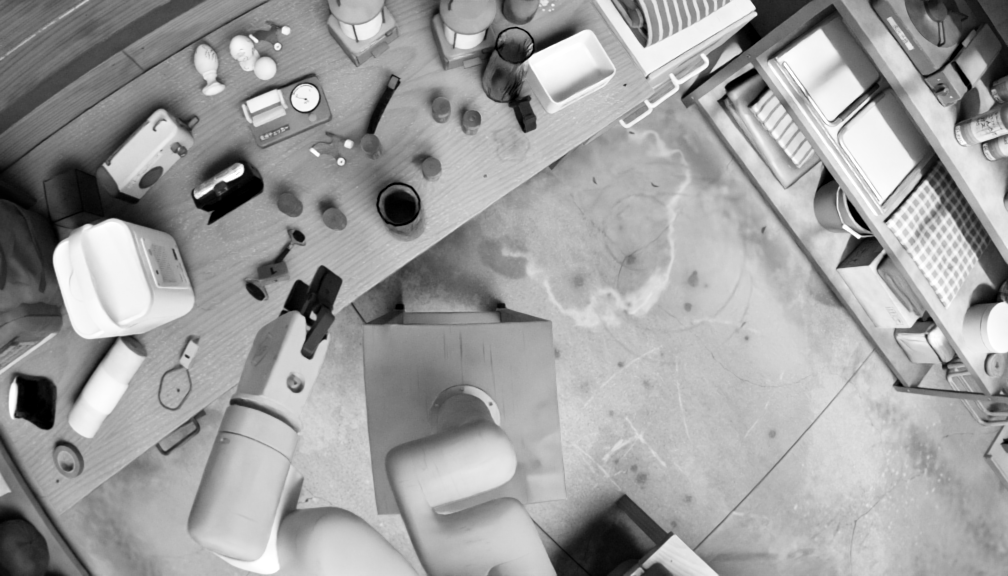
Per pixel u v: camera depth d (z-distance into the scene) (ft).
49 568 2.156
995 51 4.934
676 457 5.833
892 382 7.352
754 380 6.527
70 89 2.152
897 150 6.274
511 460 2.171
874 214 5.891
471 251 5.613
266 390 1.326
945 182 6.348
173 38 2.655
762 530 5.934
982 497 7.424
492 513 1.995
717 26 5.037
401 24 3.491
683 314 6.416
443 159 3.382
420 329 2.986
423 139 3.359
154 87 2.622
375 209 3.105
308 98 3.015
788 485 6.263
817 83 6.044
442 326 3.049
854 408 6.980
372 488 4.396
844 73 6.257
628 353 6.001
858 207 5.886
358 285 2.930
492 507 2.028
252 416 1.263
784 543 5.983
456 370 3.003
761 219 7.235
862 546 6.377
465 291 5.460
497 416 2.990
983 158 4.880
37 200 2.057
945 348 6.654
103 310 1.659
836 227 6.944
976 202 4.707
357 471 4.391
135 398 2.081
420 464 1.981
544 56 3.784
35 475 1.539
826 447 6.637
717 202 7.041
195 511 0.987
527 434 3.055
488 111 3.600
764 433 6.361
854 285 6.979
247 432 1.220
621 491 5.453
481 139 3.528
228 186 2.516
